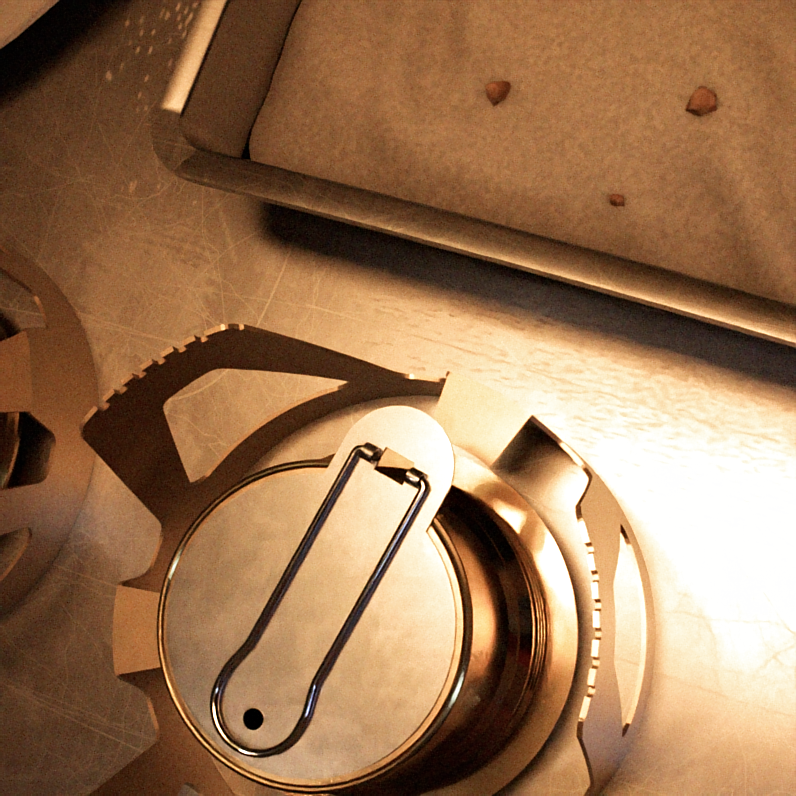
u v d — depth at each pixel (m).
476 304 0.307
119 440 0.264
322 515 0.245
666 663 0.280
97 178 0.344
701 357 0.289
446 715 0.234
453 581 0.238
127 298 0.334
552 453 0.295
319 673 0.239
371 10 0.307
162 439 0.276
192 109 0.289
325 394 0.298
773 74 0.277
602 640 0.219
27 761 0.320
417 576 0.239
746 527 0.280
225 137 0.302
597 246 0.280
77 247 0.342
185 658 0.249
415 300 0.311
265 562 0.248
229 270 0.327
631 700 0.280
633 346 0.294
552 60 0.291
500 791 0.285
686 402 0.288
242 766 0.243
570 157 0.285
